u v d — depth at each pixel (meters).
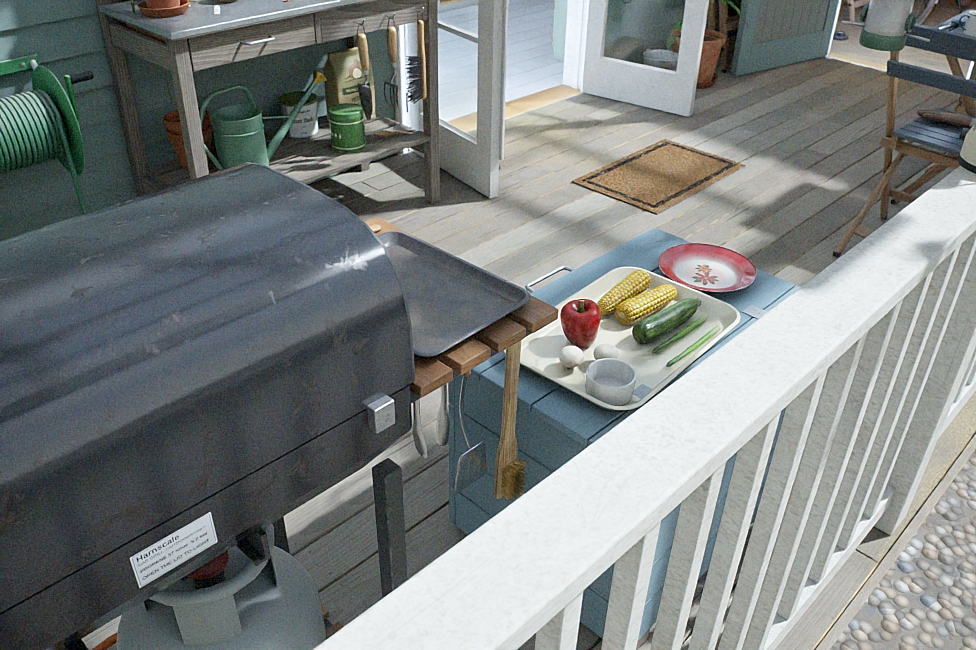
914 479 1.858
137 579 0.834
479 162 3.422
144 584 0.843
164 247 0.897
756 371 0.894
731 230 3.266
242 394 0.847
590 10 4.357
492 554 0.680
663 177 3.661
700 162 3.804
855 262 1.100
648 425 0.818
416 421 1.582
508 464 1.473
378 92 3.630
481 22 3.116
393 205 3.393
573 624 0.787
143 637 1.161
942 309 1.524
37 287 0.824
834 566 1.709
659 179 3.638
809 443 1.248
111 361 0.768
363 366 0.954
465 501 1.844
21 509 0.714
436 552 1.899
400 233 1.348
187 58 2.413
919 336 1.448
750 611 1.315
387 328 0.962
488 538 0.694
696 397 0.855
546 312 1.192
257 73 3.168
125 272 0.853
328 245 0.934
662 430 0.812
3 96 2.557
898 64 2.765
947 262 1.364
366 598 1.789
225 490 0.874
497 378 1.582
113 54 2.697
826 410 1.205
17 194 2.711
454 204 3.410
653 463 0.773
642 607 0.914
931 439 1.796
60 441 0.730
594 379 1.566
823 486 1.412
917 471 1.844
